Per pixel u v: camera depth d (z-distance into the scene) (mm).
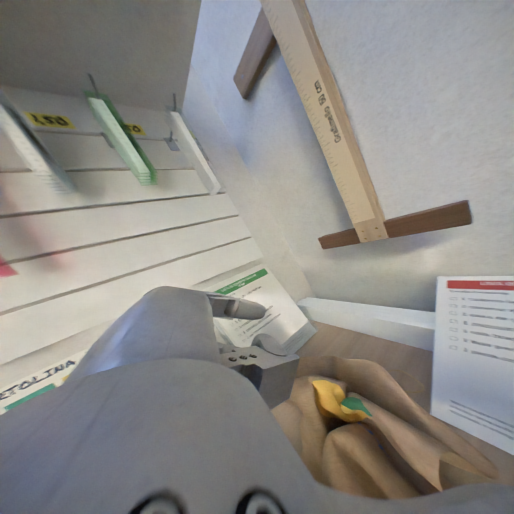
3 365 253
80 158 314
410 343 323
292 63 271
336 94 267
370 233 325
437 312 287
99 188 324
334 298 598
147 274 350
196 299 80
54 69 275
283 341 403
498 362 212
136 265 342
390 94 262
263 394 68
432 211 250
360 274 472
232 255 464
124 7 238
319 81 259
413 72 237
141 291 341
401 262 381
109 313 311
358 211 319
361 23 245
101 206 328
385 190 331
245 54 360
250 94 415
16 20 219
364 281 475
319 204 444
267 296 425
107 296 312
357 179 293
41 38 240
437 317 283
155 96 368
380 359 318
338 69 287
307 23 236
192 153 350
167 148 403
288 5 239
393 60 243
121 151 291
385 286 439
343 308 426
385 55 246
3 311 251
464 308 268
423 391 246
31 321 260
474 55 201
